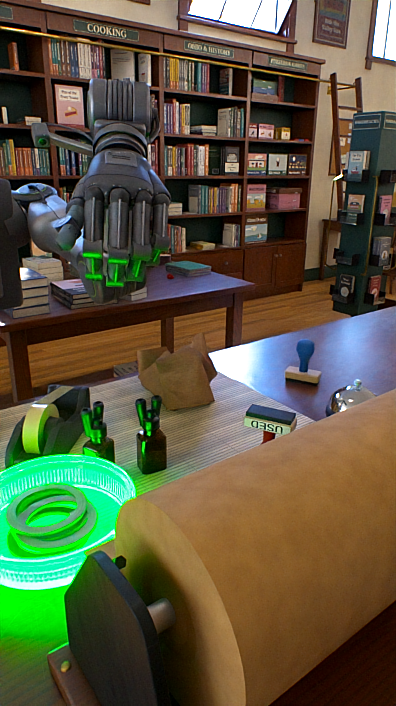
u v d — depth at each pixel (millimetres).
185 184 4546
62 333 1925
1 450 651
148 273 2587
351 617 297
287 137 4782
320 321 4417
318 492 311
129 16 3839
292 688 348
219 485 306
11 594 438
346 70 5363
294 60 4512
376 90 5733
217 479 313
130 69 3739
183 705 313
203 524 275
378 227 3253
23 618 415
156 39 3694
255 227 4849
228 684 260
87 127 3872
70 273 2544
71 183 3921
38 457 596
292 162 4908
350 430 372
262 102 4447
